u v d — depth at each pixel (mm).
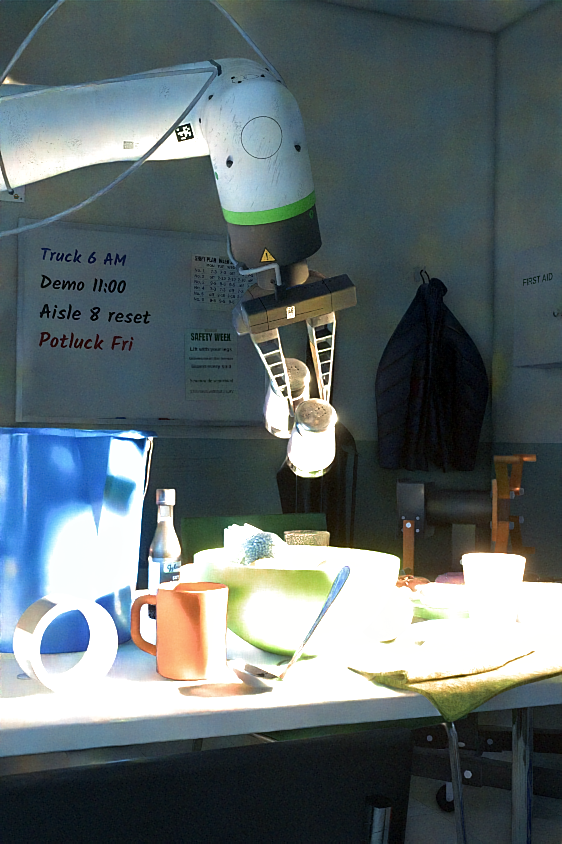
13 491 1254
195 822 576
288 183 1114
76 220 3996
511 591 1441
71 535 1264
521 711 1980
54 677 1098
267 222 1127
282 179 1109
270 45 4293
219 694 1076
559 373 4220
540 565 4313
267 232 1134
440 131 4581
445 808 2874
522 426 4447
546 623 1464
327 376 1279
